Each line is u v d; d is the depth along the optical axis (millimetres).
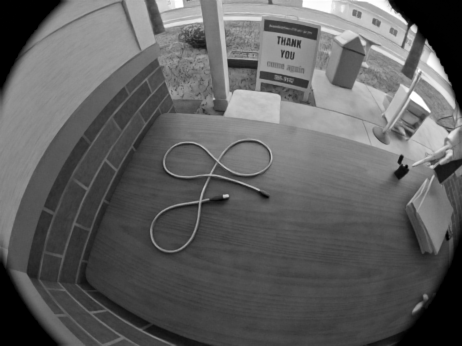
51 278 205
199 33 2478
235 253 327
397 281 223
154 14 3812
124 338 178
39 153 202
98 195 393
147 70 474
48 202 231
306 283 278
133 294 282
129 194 412
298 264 302
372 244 293
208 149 466
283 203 373
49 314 92
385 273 246
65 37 163
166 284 297
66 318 128
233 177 416
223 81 1362
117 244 343
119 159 461
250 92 1215
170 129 521
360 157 419
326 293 259
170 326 246
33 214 179
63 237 269
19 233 137
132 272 309
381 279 242
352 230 320
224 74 1299
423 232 233
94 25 217
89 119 303
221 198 379
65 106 243
